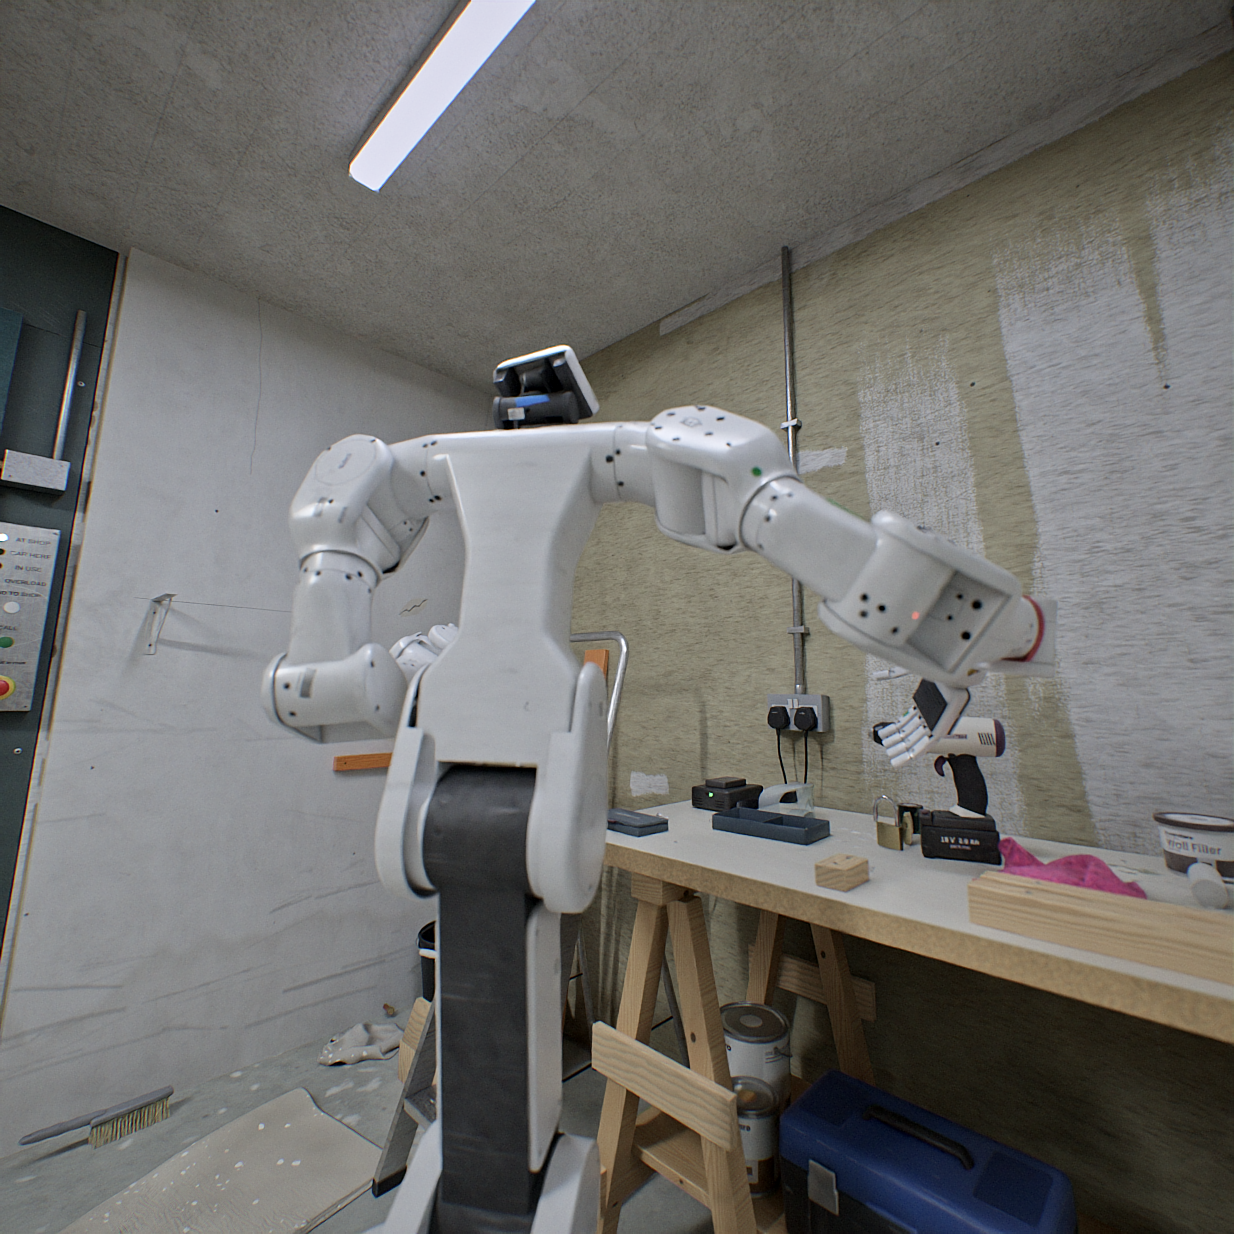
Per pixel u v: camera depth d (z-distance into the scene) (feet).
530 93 4.273
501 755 2.205
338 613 2.350
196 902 5.644
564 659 2.283
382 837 2.112
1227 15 3.729
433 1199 2.157
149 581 5.649
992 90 4.209
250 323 6.503
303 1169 4.531
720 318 6.232
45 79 4.223
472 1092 2.126
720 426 2.288
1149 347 3.802
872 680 4.706
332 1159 4.626
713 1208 3.066
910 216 4.982
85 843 5.150
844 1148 2.932
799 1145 3.057
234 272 6.166
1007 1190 2.675
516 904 2.109
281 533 6.500
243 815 5.982
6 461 5.051
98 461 5.479
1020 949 2.205
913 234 4.945
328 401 7.006
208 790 5.801
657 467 2.353
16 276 5.368
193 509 5.956
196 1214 4.134
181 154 4.804
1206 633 3.456
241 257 5.949
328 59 4.061
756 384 5.817
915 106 4.331
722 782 4.642
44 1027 4.864
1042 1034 3.722
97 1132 4.802
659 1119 3.871
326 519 2.451
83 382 5.617
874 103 4.313
